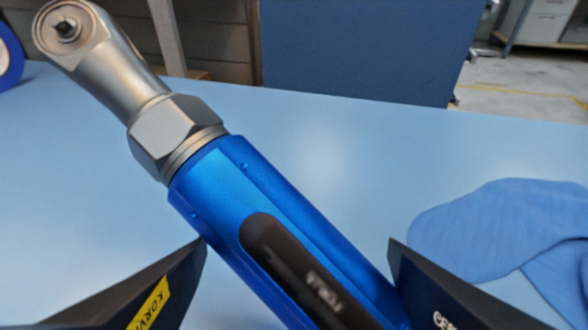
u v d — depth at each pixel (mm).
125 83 113
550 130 350
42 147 310
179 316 99
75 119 362
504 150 312
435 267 94
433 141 326
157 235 214
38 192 252
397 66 608
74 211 233
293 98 421
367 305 95
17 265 193
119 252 202
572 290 179
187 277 103
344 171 280
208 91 440
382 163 291
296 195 111
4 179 265
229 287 181
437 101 628
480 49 3265
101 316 68
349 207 240
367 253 203
